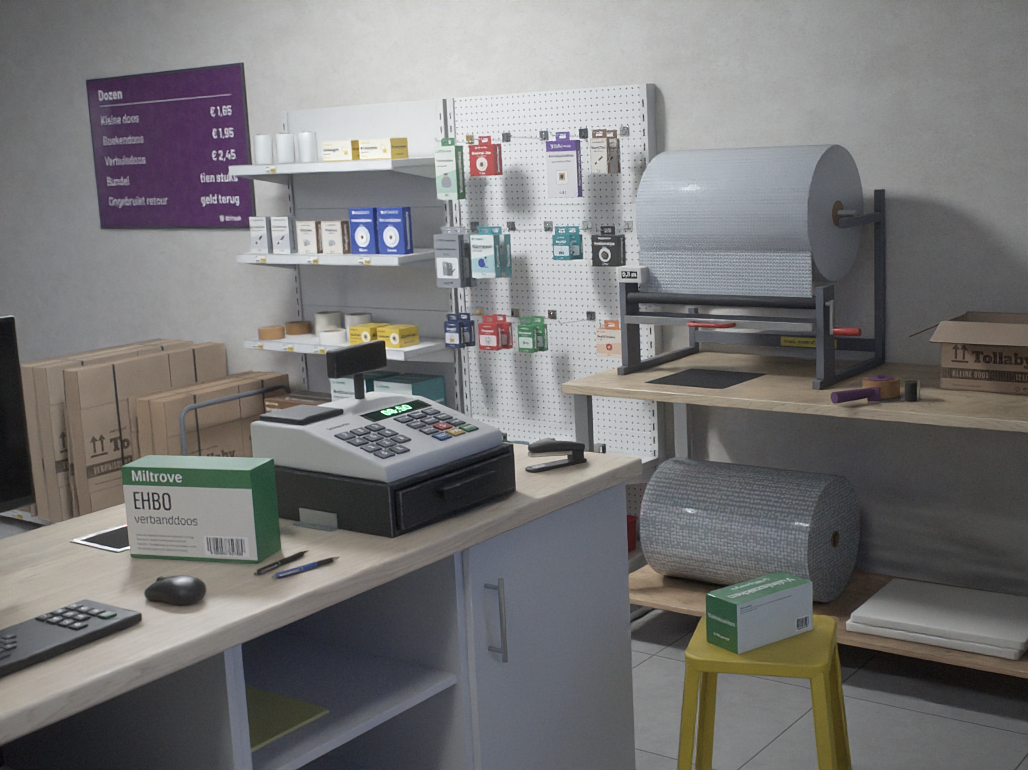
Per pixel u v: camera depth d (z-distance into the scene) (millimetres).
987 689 3931
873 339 4390
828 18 4343
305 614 2220
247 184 6061
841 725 2808
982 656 3764
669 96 4735
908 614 3953
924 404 3737
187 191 6311
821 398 3891
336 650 2788
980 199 4154
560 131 4970
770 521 4167
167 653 1997
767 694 3978
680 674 4158
